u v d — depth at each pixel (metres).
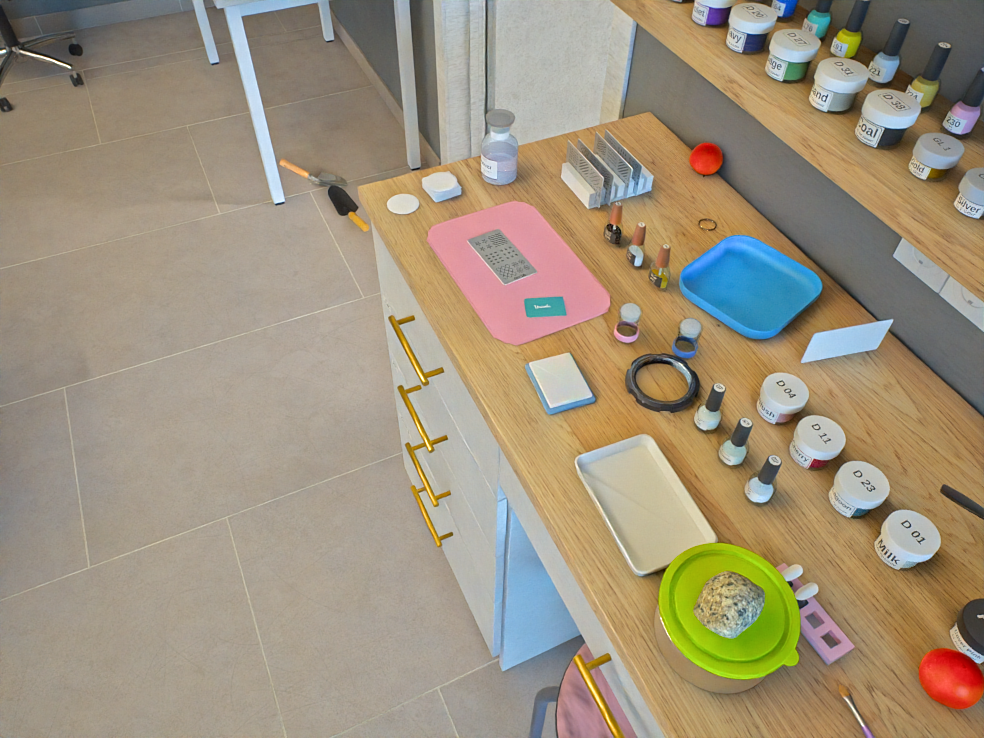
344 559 1.913
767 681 0.804
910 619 0.850
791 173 1.235
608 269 1.214
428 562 1.912
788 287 1.192
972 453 0.996
